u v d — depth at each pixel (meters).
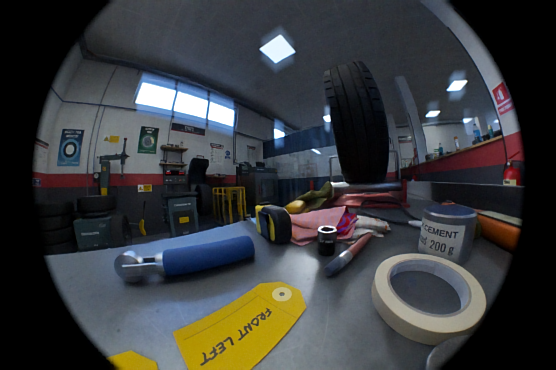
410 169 2.790
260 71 2.669
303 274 0.124
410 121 2.135
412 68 1.606
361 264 0.121
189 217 1.828
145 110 1.667
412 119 2.082
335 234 0.156
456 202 0.165
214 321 0.057
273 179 3.837
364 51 1.717
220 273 0.123
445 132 3.163
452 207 0.084
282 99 4.040
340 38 1.547
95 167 0.930
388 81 2.426
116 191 1.289
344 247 0.172
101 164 0.958
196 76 2.392
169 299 0.066
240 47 1.842
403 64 1.631
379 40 1.297
